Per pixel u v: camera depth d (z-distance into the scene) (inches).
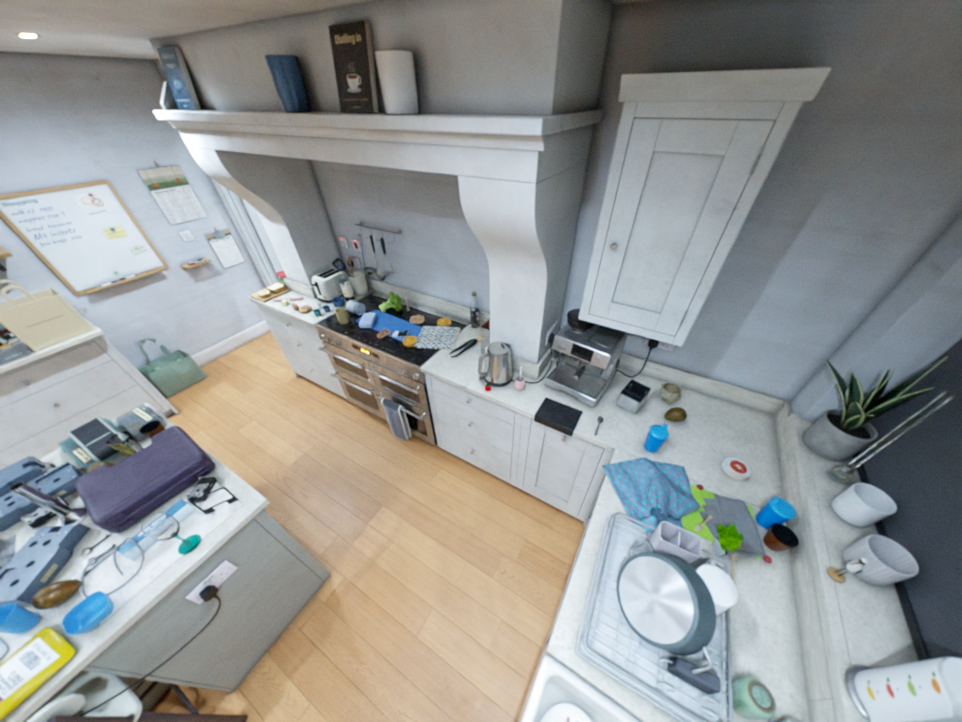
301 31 48.00
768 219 48.22
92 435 58.22
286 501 89.12
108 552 45.86
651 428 55.63
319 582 72.44
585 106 46.46
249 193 80.64
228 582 51.81
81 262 98.02
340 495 90.29
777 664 36.21
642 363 71.93
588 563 44.16
